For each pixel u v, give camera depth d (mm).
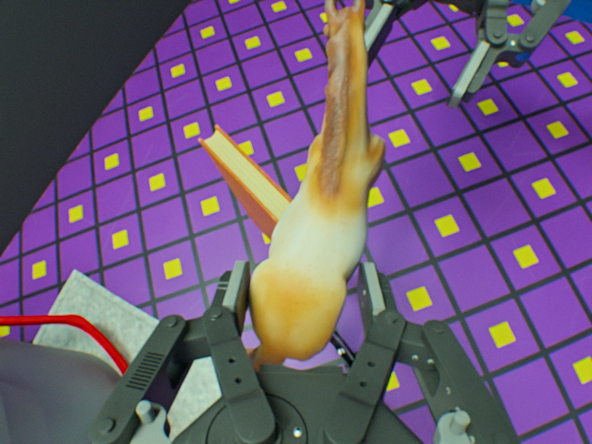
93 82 634
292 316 168
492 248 467
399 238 493
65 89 589
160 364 127
